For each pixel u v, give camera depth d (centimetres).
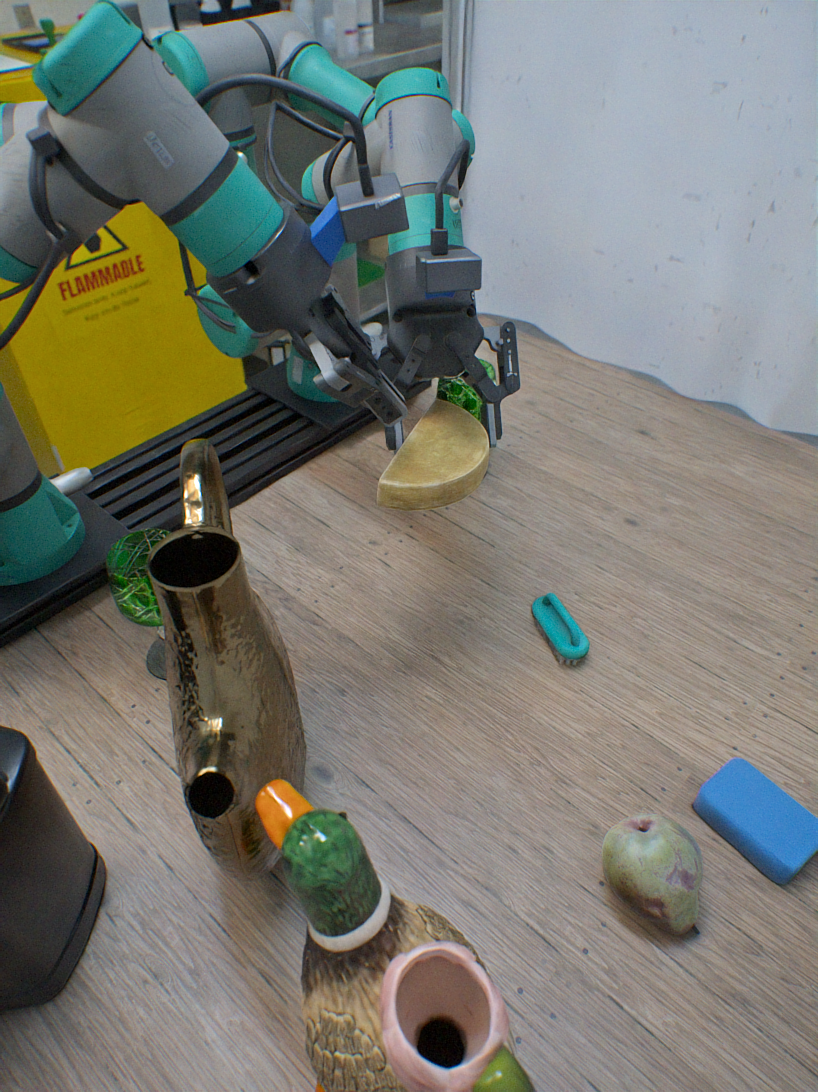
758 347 104.0
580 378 116.8
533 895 60.2
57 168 42.5
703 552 88.6
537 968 56.4
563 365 119.7
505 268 126.2
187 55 70.2
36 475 77.5
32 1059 52.5
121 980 56.0
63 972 54.7
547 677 75.6
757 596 83.5
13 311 162.4
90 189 43.4
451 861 62.2
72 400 182.3
